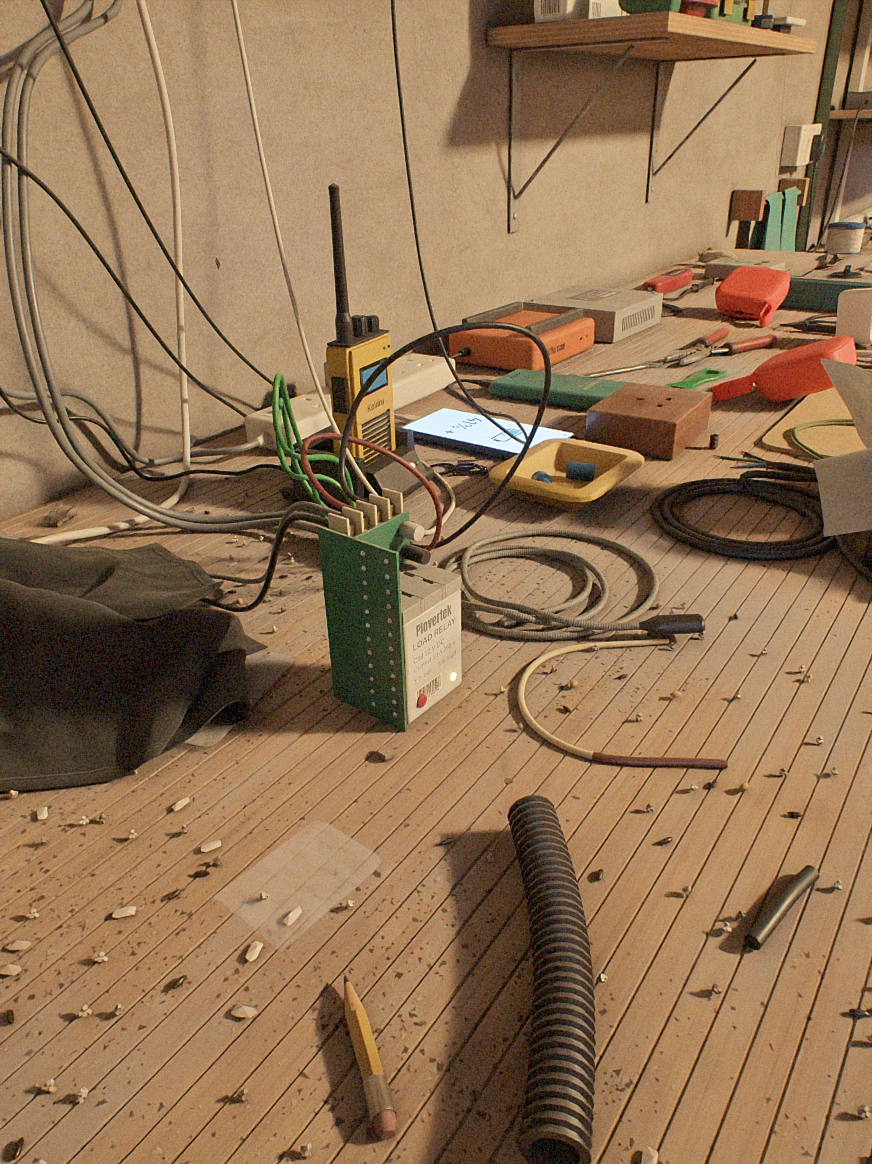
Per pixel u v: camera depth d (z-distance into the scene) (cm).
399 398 86.5
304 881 33.4
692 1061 26.6
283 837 35.4
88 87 62.7
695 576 54.3
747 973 29.2
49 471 67.9
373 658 40.6
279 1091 26.1
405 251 97.5
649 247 154.2
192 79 69.6
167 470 73.6
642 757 38.6
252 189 77.3
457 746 40.2
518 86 106.8
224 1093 26.1
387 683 40.6
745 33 106.3
